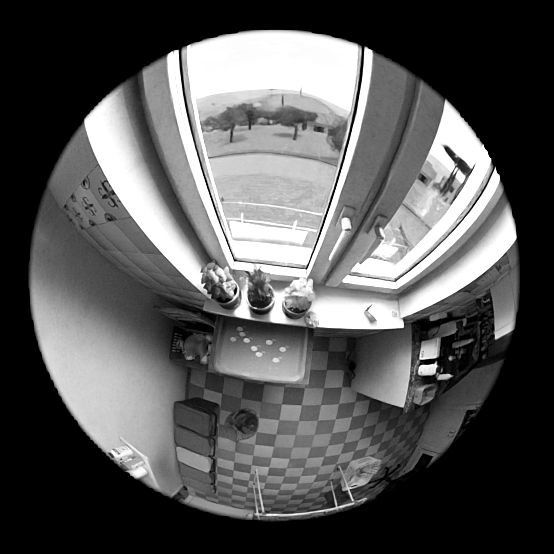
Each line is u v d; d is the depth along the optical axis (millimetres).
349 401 1198
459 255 285
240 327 768
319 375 1356
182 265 451
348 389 1264
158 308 785
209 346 1023
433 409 786
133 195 203
